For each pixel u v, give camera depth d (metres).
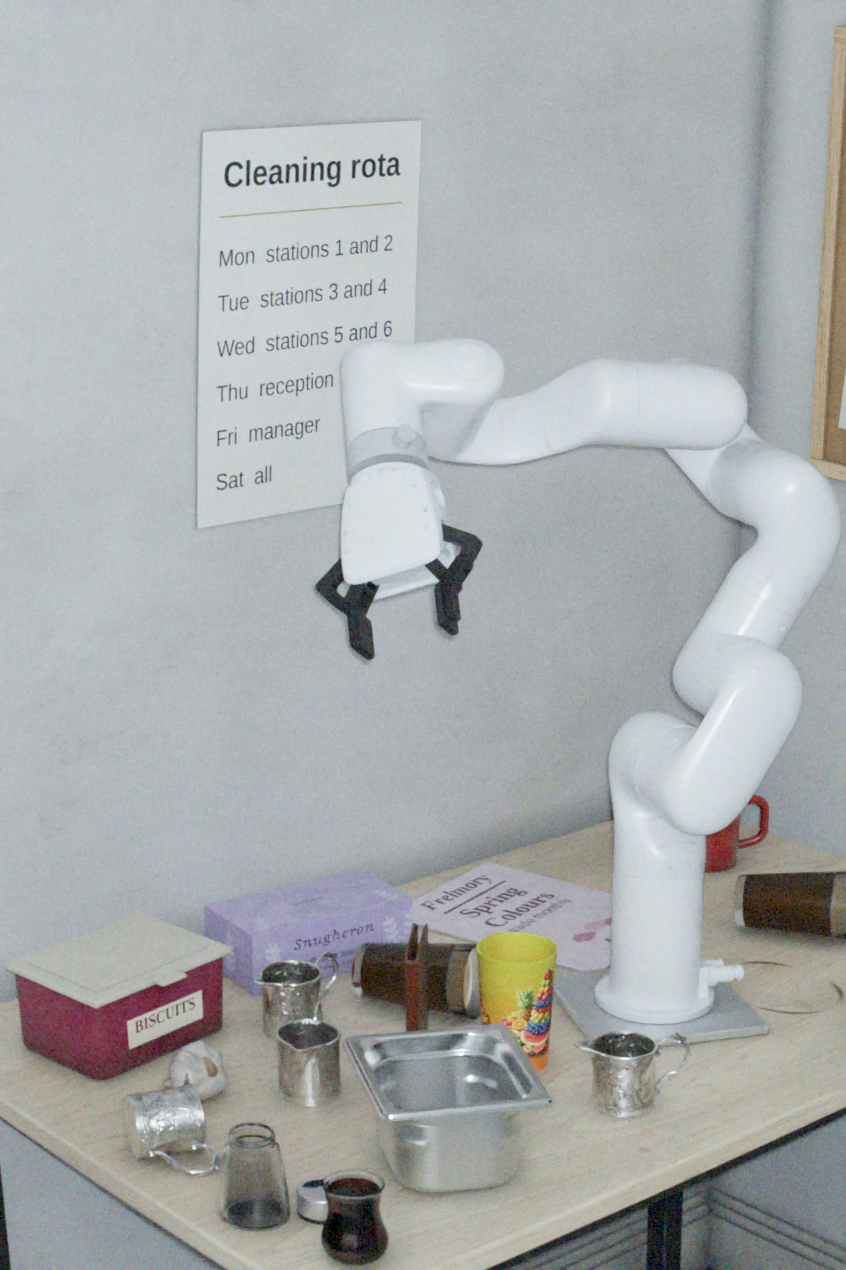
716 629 2.609
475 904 2.926
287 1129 2.351
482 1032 2.378
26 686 2.549
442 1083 2.370
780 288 3.274
